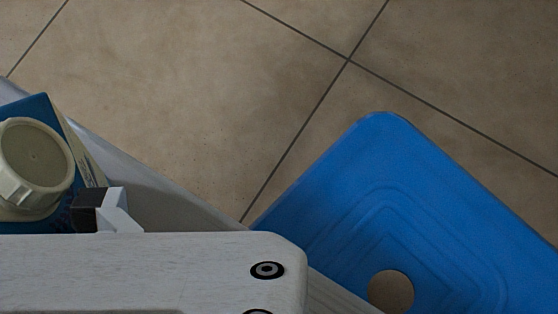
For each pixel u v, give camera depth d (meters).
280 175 1.193
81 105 1.236
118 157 0.410
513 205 1.169
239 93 1.234
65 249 0.225
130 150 1.212
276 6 1.276
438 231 0.702
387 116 0.734
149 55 1.258
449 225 0.702
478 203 0.707
